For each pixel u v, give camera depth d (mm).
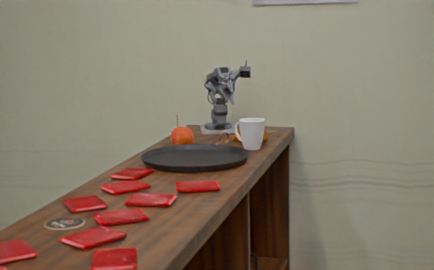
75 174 3332
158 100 3162
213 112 2870
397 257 3016
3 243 1566
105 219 1725
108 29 3162
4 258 1476
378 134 2944
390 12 2846
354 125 2963
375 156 2964
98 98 3234
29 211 3431
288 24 2957
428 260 2985
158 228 1686
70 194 2012
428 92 2864
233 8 3003
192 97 3120
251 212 3099
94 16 3168
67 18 3202
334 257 3087
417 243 2984
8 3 3262
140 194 1945
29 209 3429
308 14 2929
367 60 2902
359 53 2905
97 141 3273
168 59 3116
